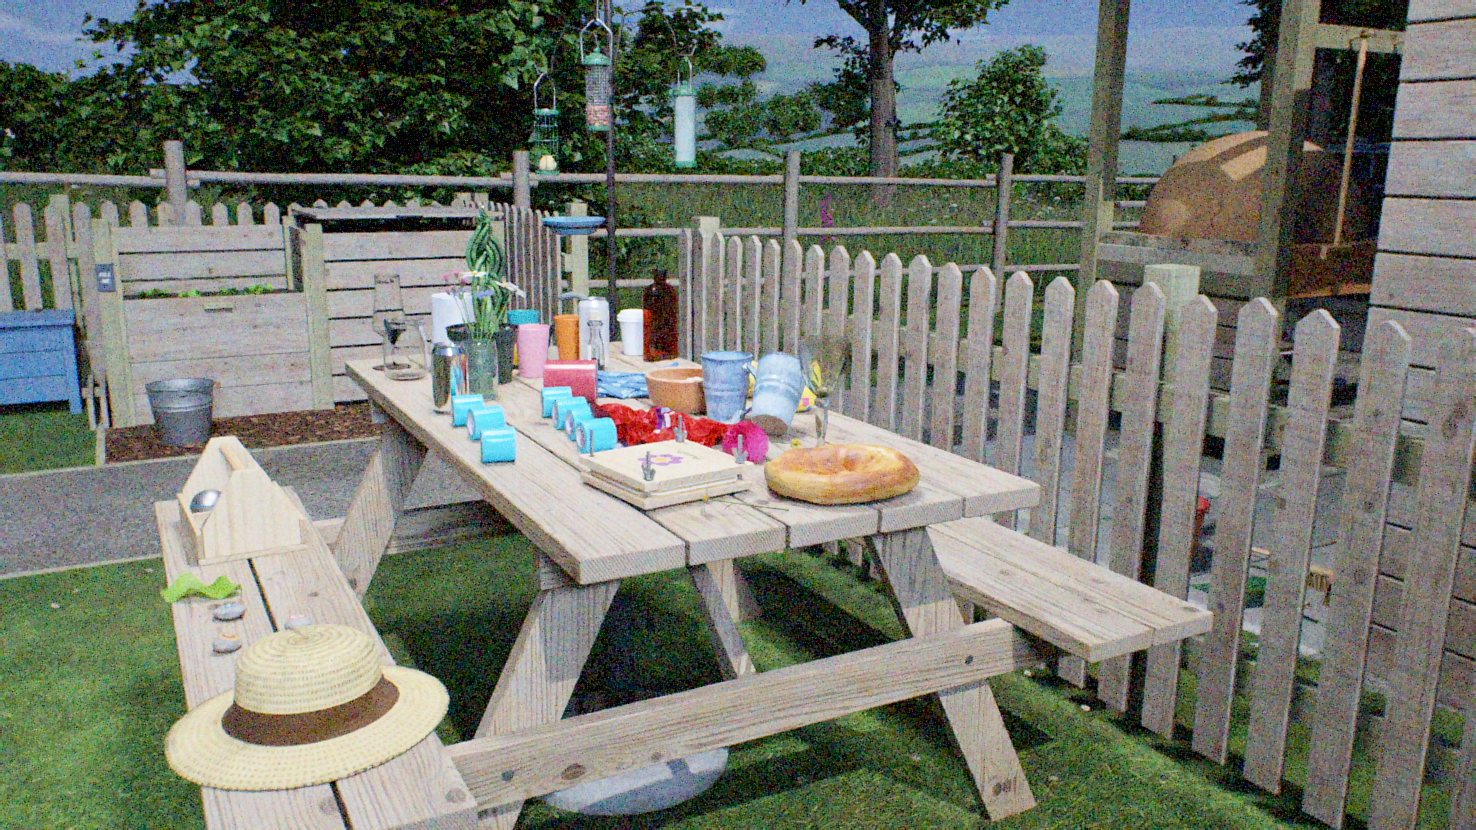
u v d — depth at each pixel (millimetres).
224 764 1394
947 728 2015
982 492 1625
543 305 5425
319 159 8643
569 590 1582
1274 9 5151
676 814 2101
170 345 5077
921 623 1909
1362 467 1876
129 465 4431
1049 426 2505
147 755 2288
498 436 1740
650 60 9807
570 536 1418
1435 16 2442
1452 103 2429
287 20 9167
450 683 2615
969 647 1925
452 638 2859
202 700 1583
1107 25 4664
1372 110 14896
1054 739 2389
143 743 2334
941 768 2270
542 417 2067
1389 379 1822
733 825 2068
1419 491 1797
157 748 2315
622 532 1435
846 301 3175
